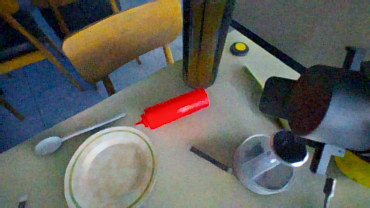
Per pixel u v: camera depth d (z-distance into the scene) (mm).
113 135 422
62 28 1020
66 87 1415
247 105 492
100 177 380
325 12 1180
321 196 373
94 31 588
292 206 361
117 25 633
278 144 288
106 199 357
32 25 1121
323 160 233
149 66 1558
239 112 479
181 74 549
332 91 121
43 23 1857
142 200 346
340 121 121
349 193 378
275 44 1581
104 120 449
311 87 145
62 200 359
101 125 450
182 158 409
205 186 378
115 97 498
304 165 406
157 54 1642
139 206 356
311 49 1362
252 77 538
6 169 390
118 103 487
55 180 379
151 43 767
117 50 684
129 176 382
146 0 2152
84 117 462
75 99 1355
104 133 421
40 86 1415
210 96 506
